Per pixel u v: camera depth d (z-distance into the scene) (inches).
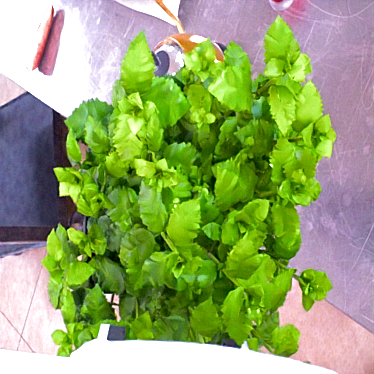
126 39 41.28
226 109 11.93
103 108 13.33
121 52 41.54
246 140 10.49
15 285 101.09
